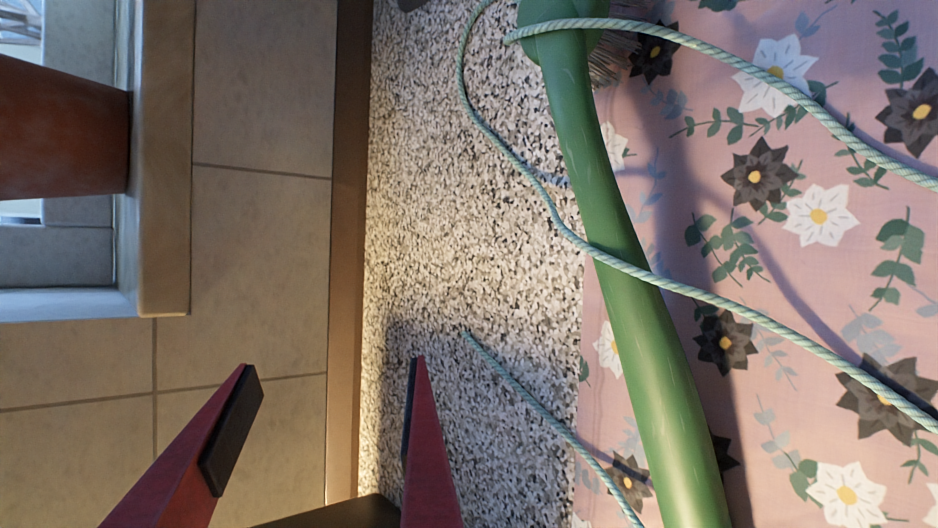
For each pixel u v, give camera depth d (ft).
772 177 0.566
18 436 0.965
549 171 0.831
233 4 1.138
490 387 0.949
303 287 1.289
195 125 1.113
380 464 1.279
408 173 1.167
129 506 0.318
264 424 1.255
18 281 1.453
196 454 0.357
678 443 0.585
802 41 0.540
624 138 0.708
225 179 1.159
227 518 1.217
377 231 1.282
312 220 1.290
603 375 0.747
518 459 0.892
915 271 0.469
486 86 0.952
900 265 0.477
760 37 0.574
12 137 1.033
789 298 0.553
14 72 1.051
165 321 1.107
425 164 1.112
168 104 1.061
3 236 1.425
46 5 1.440
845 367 0.501
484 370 0.962
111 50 1.545
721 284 0.612
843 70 0.512
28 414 0.972
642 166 0.695
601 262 0.619
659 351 0.590
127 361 1.069
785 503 0.557
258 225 1.211
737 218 0.597
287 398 1.286
